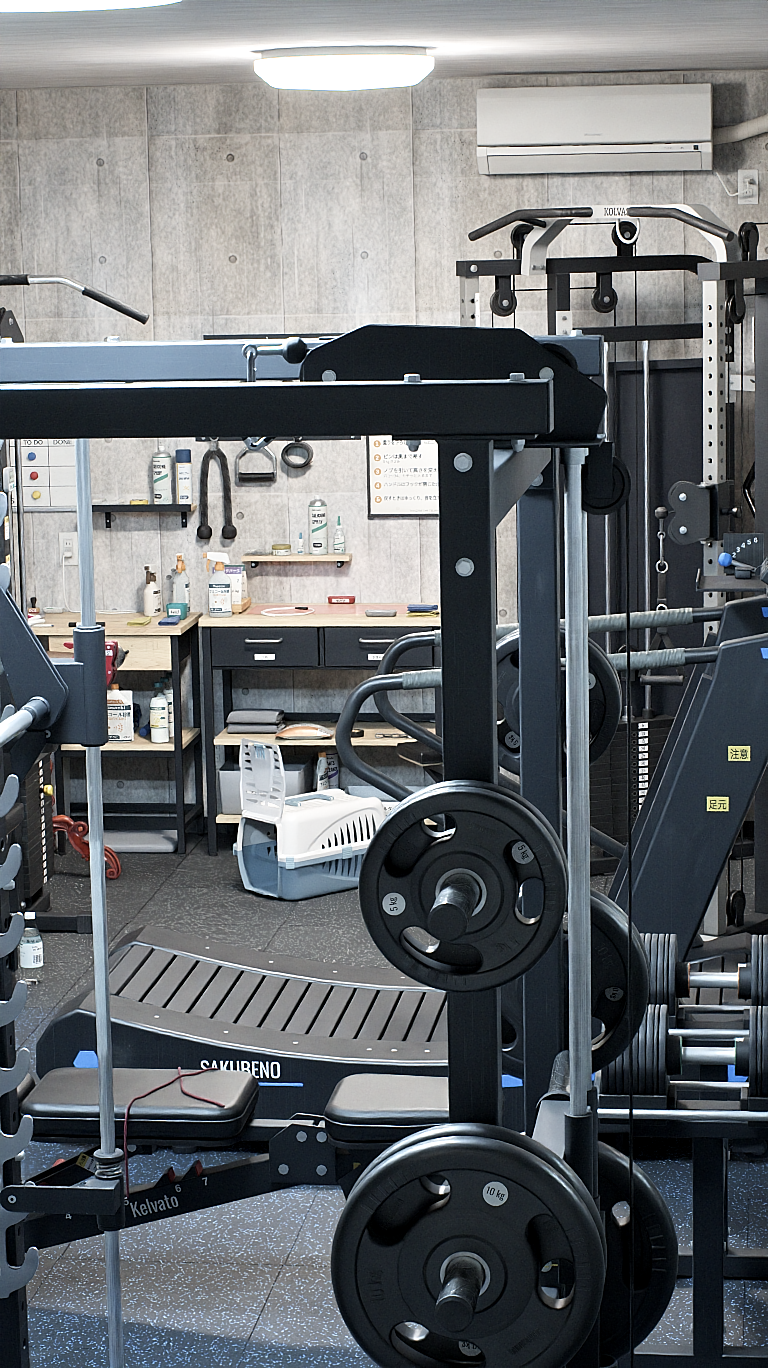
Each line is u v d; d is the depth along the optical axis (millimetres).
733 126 10065
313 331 10431
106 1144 5127
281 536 10569
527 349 4225
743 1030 6083
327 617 10215
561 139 9982
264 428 3696
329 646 10208
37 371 4895
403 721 7602
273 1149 6104
